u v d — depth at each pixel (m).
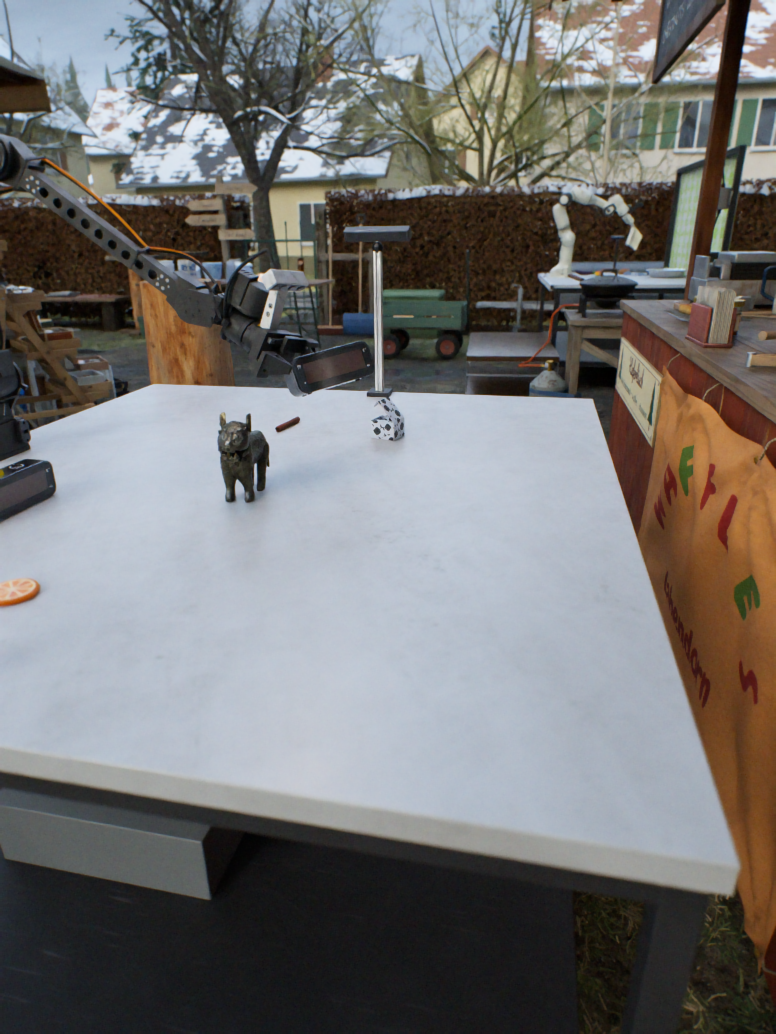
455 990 0.895
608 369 6.286
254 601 0.784
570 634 0.710
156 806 0.565
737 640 1.150
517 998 0.885
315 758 0.545
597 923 1.219
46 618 0.754
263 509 1.052
